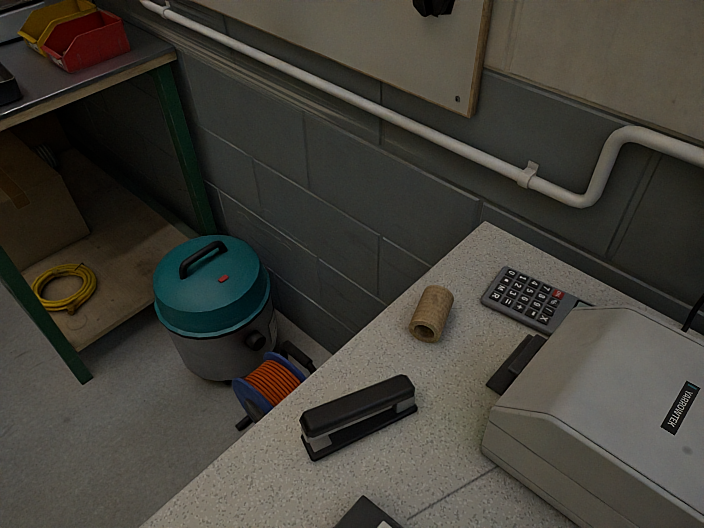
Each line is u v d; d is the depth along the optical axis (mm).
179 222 2003
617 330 521
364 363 667
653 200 699
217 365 1576
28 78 1253
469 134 854
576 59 668
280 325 1859
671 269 735
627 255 772
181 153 1555
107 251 1904
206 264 1481
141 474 1506
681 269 725
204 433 1587
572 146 738
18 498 1467
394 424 610
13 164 1822
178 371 1738
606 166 695
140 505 1447
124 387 1701
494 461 568
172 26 1320
